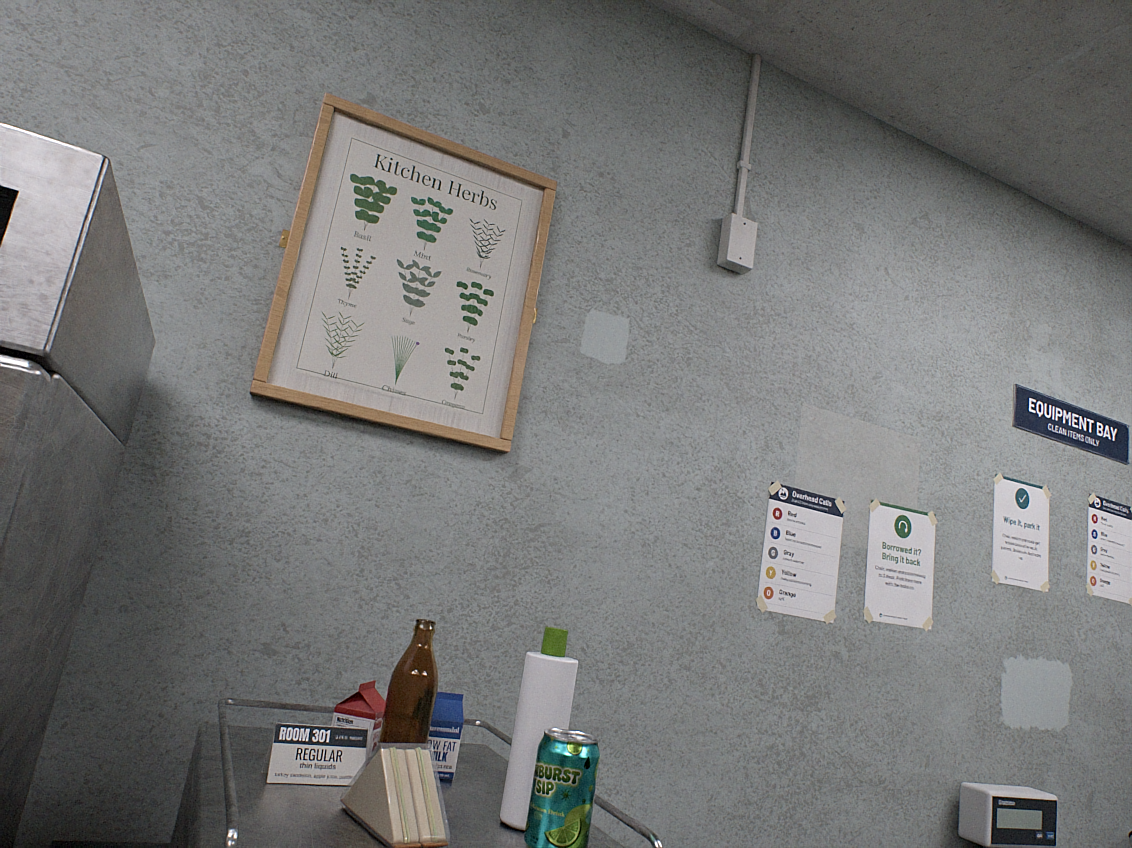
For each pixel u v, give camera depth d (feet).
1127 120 6.240
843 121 6.506
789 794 5.430
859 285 6.340
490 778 3.499
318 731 3.058
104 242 2.231
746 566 5.524
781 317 5.953
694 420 5.499
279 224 4.478
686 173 5.750
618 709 4.972
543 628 4.832
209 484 4.152
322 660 4.274
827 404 6.034
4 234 1.928
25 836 3.637
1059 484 7.068
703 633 5.307
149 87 4.280
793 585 5.671
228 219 4.365
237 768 3.026
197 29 4.426
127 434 3.785
